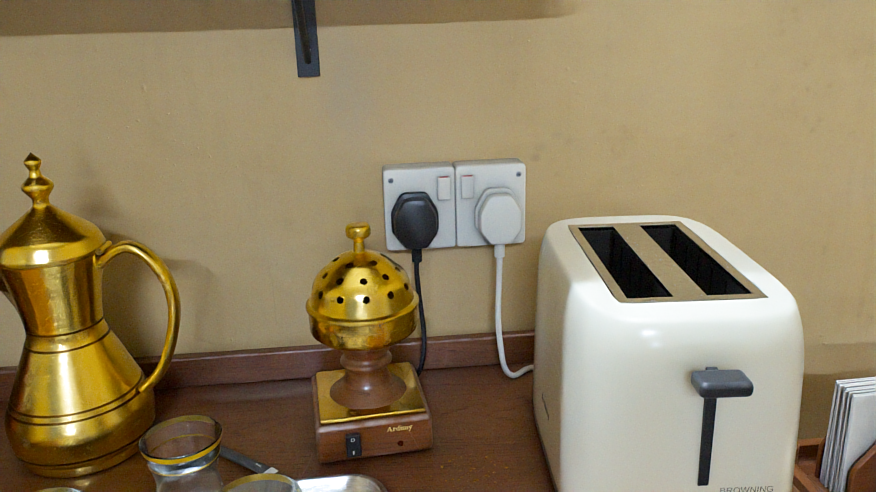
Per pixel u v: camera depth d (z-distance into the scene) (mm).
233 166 779
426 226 762
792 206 856
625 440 518
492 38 765
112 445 674
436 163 788
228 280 817
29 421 654
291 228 806
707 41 787
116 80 742
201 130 765
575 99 793
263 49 746
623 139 811
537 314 694
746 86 806
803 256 877
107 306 813
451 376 829
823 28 795
